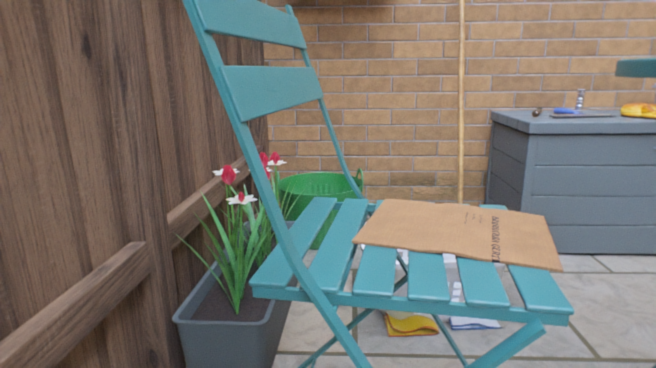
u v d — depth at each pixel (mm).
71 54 661
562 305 441
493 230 636
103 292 691
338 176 1885
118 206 794
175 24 1064
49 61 624
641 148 1458
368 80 1881
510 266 529
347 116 1930
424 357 1039
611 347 1066
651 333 1120
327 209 753
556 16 1774
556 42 1802
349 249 584
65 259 659
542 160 1486
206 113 1290
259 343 881
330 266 534
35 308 587
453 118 1910
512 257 543
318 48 1854
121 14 723
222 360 900
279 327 1069
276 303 997
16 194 553
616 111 1752
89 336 720
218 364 905
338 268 529
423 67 1855
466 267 528
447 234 615
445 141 1940
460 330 1141
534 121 1454
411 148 1957
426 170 1982
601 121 1434
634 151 1462
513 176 1614
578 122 1430
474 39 1814
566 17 1773
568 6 1761
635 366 997
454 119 1911
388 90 1889
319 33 1836
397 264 1057
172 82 1029
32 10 590
